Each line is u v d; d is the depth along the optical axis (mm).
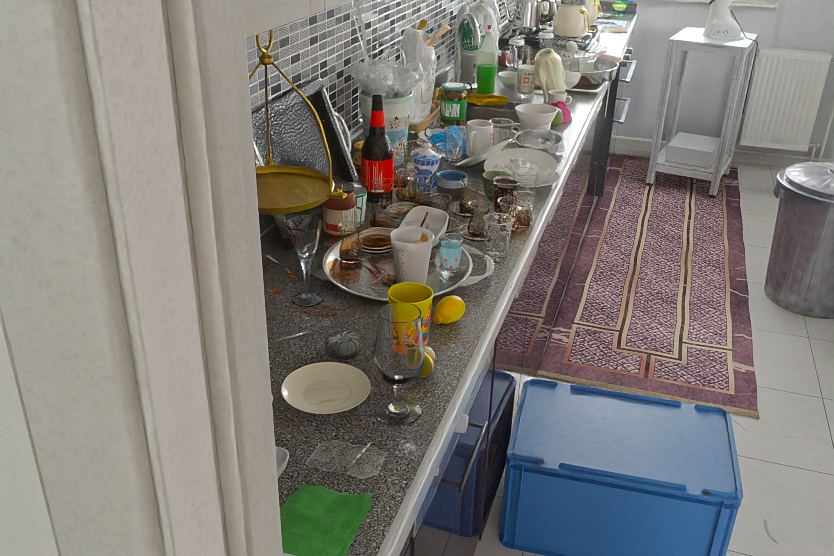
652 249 4057
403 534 1102
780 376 3067
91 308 317
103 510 367
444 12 3214
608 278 3757
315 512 1104
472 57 3316
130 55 295
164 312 344
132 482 357
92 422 344
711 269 3868
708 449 2170
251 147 395
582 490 2113
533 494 2160
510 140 2339
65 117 281
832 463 2620
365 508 1106
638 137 5483
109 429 344
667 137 5116
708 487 2036
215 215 349
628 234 4217
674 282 3736
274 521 500
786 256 3459
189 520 395
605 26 4609
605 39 4283
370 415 1315
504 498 2229
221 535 432
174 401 364
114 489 360
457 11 3399
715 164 4627
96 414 341
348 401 1332
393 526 1095
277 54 1914
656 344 3243
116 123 294
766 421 2813
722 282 3747
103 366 329
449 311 1555
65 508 374
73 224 300
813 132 5132
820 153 5089
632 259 3947
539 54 3048
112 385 333
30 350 334
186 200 347
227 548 442
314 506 1111
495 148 2289
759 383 3021
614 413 2304
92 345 325
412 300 1477
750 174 5121
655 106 5361
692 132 5360
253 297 423
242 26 368
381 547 1063
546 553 2228
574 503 2139
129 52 294
